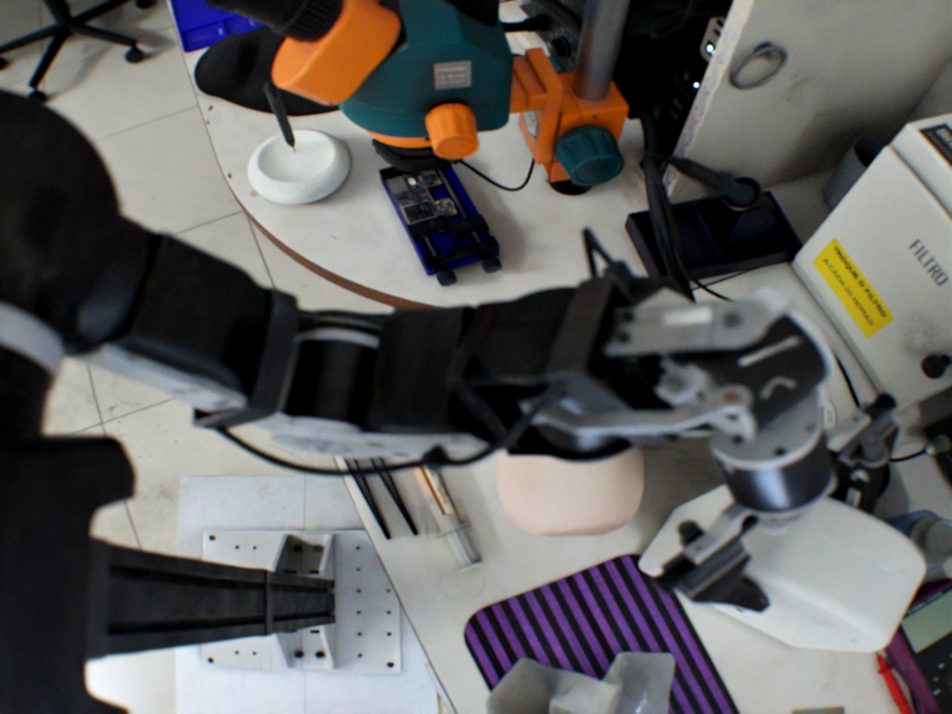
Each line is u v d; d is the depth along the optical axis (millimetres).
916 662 502
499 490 569
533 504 548
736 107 560
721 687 531
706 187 691
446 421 329
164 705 1172
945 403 638
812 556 389
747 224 642
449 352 342
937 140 452
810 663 538
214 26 857
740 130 601
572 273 696
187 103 1789
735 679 535
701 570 350
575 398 299
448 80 470
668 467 615
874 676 530
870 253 555
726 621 557
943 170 446
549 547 586
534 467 556
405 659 802
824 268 626
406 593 570
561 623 558
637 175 725
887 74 584
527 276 694
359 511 599
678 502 602
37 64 1893
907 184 479
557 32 751
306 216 724
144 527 1320
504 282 691
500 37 476
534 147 641
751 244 690
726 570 355
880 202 516
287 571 787
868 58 546
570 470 552
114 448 262
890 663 534
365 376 387
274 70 460
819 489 331
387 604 821
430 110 493
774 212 706
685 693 530
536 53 566
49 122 236
